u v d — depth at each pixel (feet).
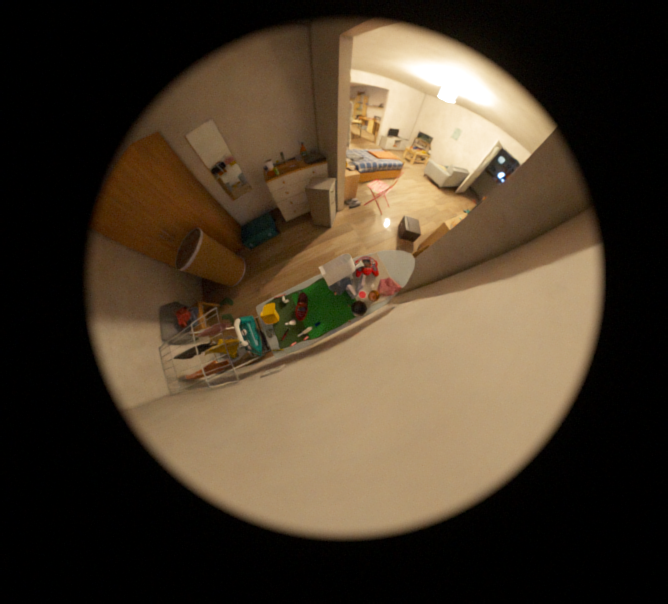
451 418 0.186
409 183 8.254
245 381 1.644
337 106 1.775
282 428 0.414
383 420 0.336
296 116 2.493
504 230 0.827
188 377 1.325
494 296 0.572
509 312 0.352
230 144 2.191
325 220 5.841
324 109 2.179
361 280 2.112
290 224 6.320
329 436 0.326
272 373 1.735
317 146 4.201
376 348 1.197
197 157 1.683
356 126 14.943
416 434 0.204
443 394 0.303
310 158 4.042
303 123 2.891
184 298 3.404
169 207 1.521
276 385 1.165
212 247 3.302
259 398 0.872
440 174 7.288
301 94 1.692
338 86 1.161
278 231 5.970
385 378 0.646
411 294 3.026
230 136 1.927
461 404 0.209
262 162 3.691
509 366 0.170
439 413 0.235
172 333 2.060
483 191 9.085
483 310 0.571
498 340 0.303
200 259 2.820
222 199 3.932
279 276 5.436
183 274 3.662
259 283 5.288
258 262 5.595
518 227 0.625
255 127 2.179
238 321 1.840
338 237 6.150
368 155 6.793
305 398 0.739
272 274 5.447
